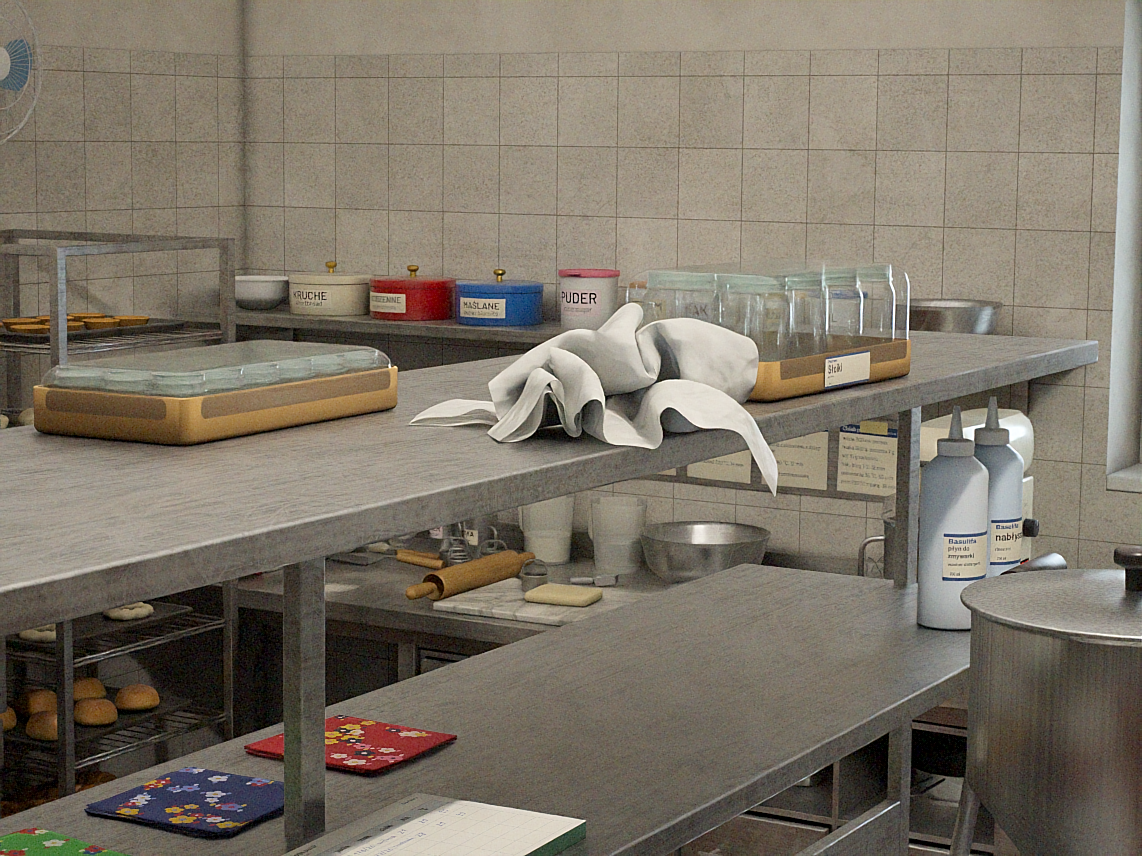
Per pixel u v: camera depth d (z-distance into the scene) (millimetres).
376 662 5403
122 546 1244
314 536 1345
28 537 1268
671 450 1721
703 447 1766
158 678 5317
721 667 2284
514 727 2044
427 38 5154
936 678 2246
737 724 2063
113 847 1690
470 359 5180
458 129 5133
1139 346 4578
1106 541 4466
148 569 1220
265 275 5453
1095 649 1685
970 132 4522
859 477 4714
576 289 4773
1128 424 4553
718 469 4879
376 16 5218
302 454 1607
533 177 5046
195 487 1453
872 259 4656
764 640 2408
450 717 2077
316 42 5311
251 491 1439
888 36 4592
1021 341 2568
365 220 5288
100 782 4608
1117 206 4391
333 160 5317
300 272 5204
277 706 5570
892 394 2081
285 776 1713
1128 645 1676
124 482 1470
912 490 2700
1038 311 4489
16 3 4458
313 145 5342
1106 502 4458
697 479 4909
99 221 5035
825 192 4694
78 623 4462
